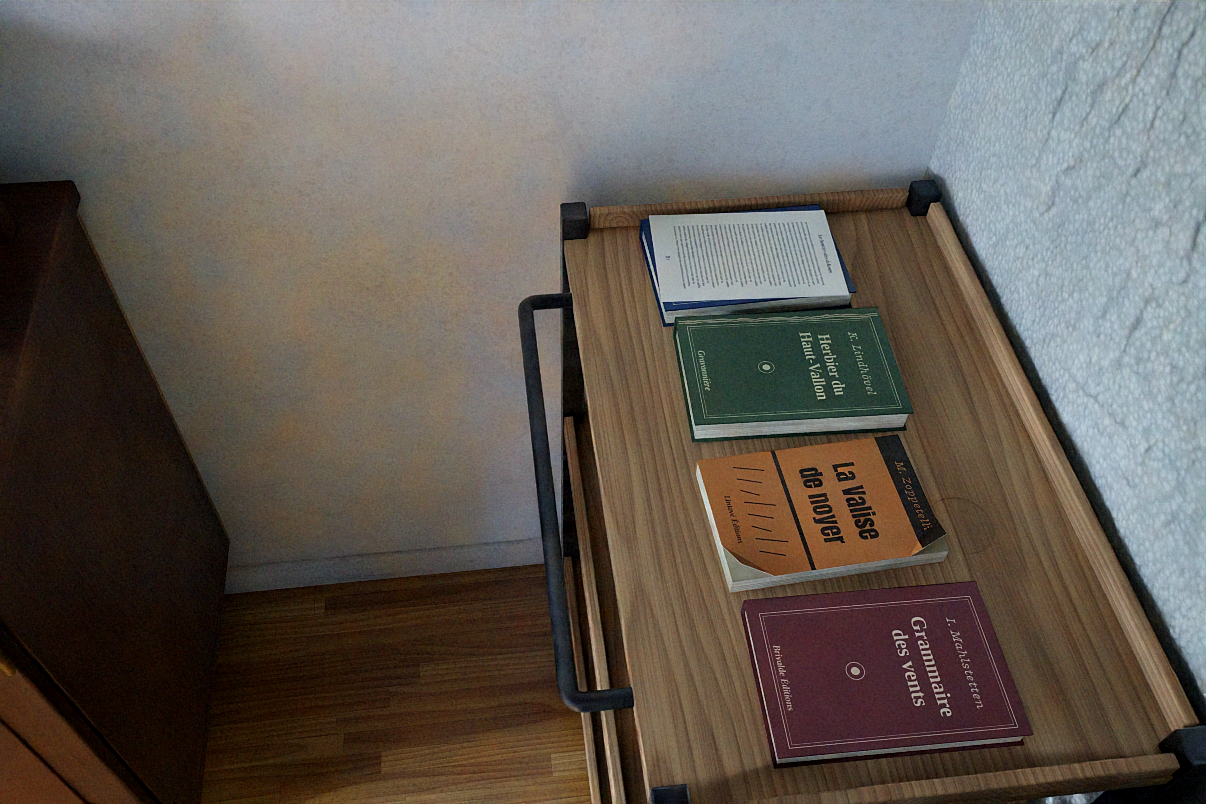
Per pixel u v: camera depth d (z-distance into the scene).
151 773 1.232
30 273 1.025
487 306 1.335
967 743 0.808
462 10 1.020
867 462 0.958
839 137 1.195
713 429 0.982
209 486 1.553
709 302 1.072
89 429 1.126
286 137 1.106
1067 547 0.929
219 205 1.163
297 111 1.084
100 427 1.157
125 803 1.191
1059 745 0.817
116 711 1.139
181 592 1.395
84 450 1.108
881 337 1.043
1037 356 1.030
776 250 1.120
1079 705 0.838
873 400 0.992
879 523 0.917
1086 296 0.939
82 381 1.117
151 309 1.269
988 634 0.850
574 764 1.604
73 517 1.066
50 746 1.054
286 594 1.772
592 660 1.589
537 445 0.986
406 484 1.609
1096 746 0.817
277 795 1.566
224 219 1.179
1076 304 0.955
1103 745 0.818
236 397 1.409
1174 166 0.809
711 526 0.930
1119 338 0.895
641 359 1.054
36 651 0.961
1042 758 0.810
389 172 1.156
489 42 1.050
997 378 1.050
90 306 1.157
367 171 1.152
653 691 0.836
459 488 1.635
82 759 1.087
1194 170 0.787
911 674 0.827
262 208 1.173
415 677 1.686
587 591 1.236
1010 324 1.078
